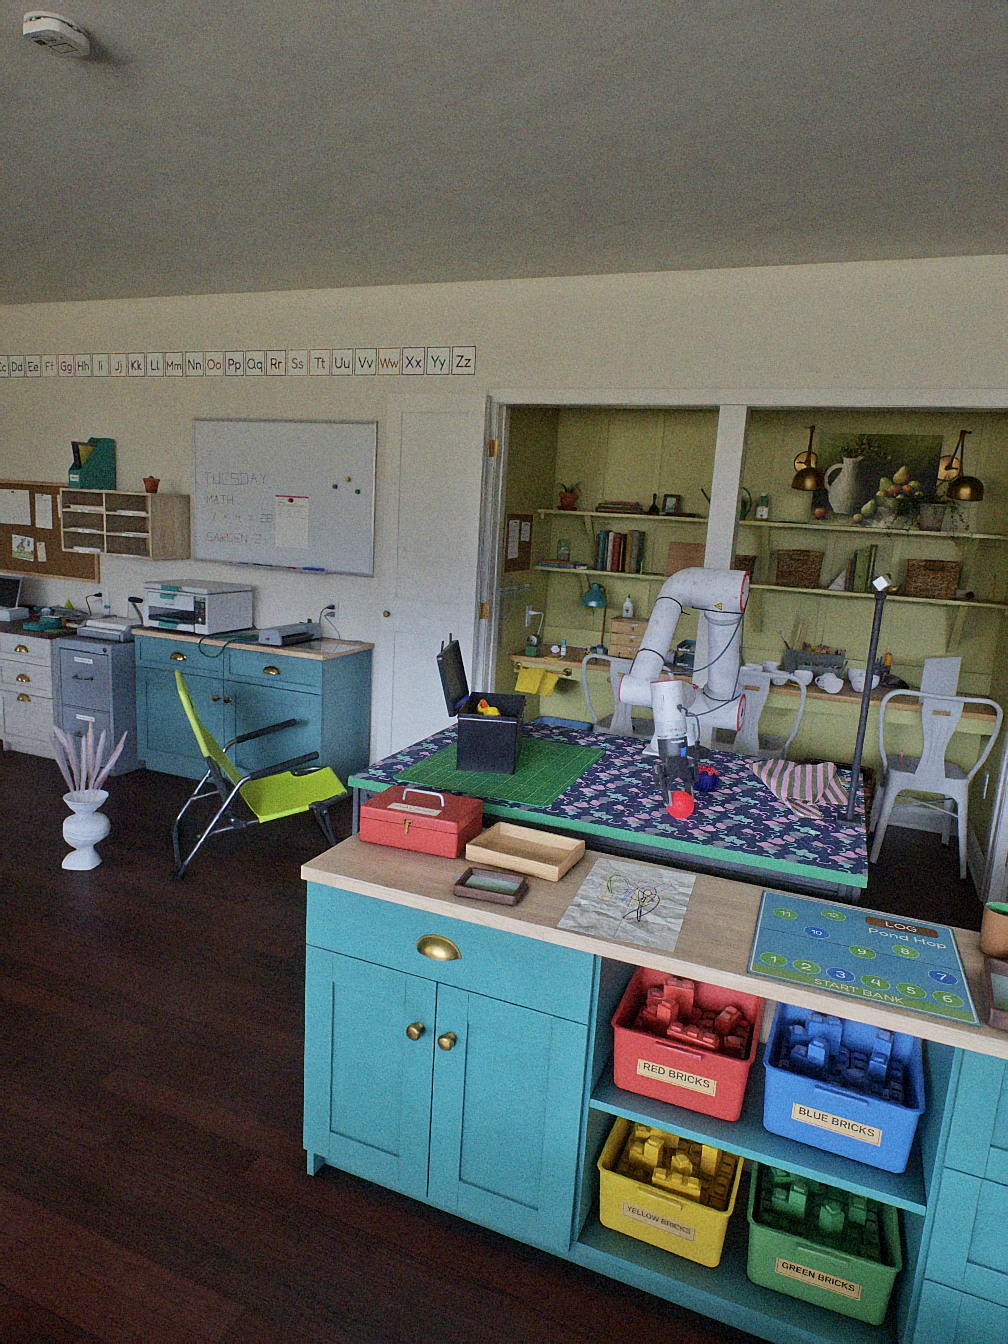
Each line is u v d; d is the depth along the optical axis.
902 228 3.012
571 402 3.937
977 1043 1.327
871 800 4.226
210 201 3.147
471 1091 1.746
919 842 4.321
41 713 4.755
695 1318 1.673
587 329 3.872
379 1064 1.829
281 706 4.271
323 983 1.844
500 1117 1.728
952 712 3.783
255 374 4.593
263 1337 1.585
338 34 1.968
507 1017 1.676
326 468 4.501
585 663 4.416
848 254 3.331
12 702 4.833
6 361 5.280
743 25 1.840
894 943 1.598
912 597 4.142
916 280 3.348
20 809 4.069
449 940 1.698
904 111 2.174
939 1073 1.490
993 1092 1.347
